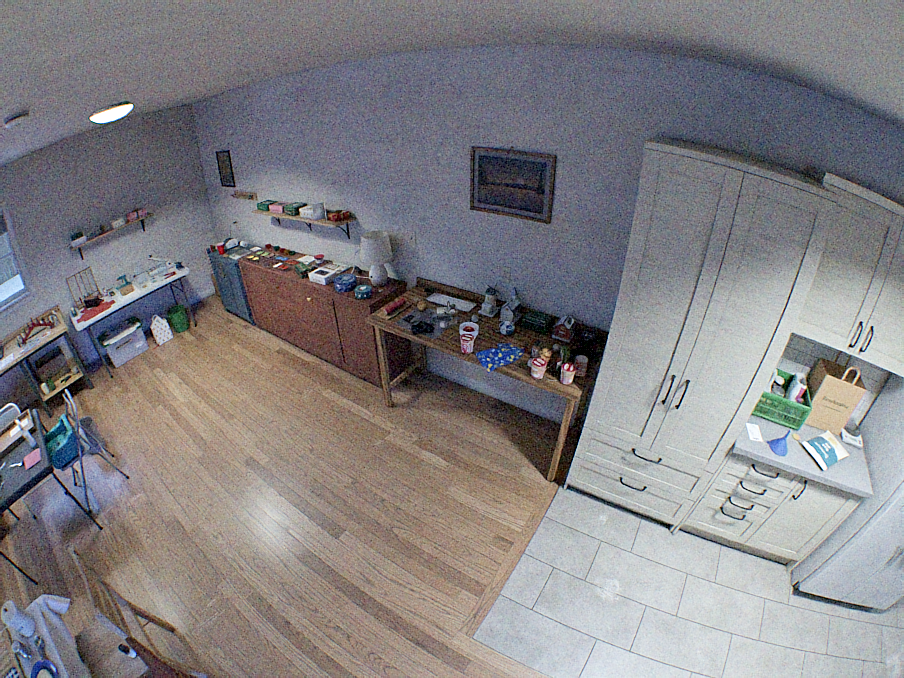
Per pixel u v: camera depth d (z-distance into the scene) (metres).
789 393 1.737
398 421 3.078
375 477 2.622
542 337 2.513
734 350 1.474
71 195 2.907
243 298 4.063
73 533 1.883
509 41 1.773
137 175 3.543
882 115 0.885
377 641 1.692
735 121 1.461
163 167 3.796
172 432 2.862
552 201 2.235
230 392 3.322
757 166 1.115
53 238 2.865
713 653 1.443
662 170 1.326
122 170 3.355
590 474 2.296
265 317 3.993
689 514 2.001
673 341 1.629
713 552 1.985
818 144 1.248
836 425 1.552
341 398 3.294
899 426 1.159
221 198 4.283
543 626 1.753
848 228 1.127
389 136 2.617
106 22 0.499
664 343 1.659
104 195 3.267
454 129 2.336
